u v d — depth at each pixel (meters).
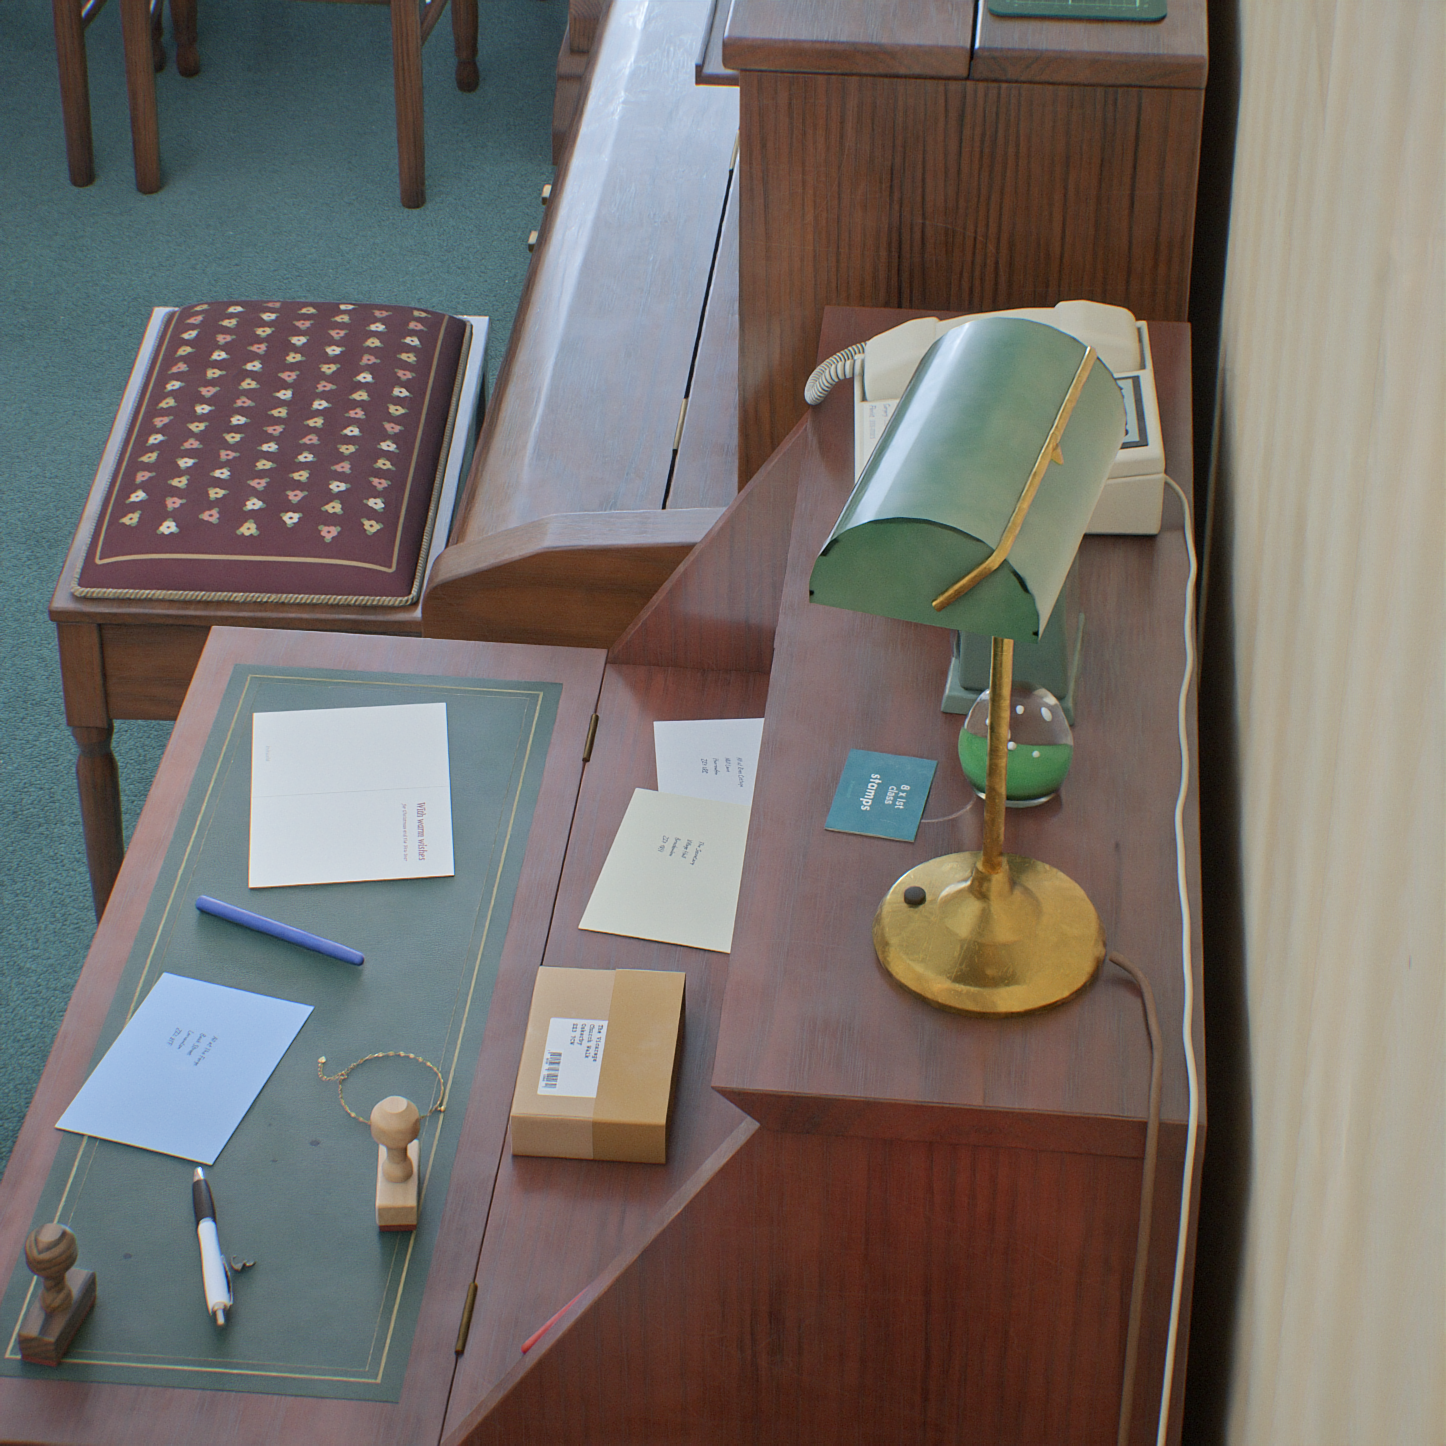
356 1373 2.228
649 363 3.198
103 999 2.518
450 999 2.516
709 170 3.497
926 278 2.758
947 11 2.710
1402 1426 1.230
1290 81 2.133
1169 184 2.700
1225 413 2.644
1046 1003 2.038
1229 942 2.284
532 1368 2.116
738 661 2.837
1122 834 2.177
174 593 3.473
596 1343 2.102
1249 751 2.179
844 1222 2.038
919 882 2.107
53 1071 2.458
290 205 5.213
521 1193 2.357
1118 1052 2.015
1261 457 2.208
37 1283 2.294
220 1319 2.251
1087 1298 2.046
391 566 3.478
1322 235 1.825
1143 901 2.124
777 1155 2.020
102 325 4.928
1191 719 2.273
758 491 2.760
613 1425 2.131
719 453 3.026
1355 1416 1.385
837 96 2.692
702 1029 2.489
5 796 4.062
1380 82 1.555
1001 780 2.032
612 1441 2.138
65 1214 2.344
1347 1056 1.476
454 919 2.588
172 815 2.690
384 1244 2.319
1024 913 2.069
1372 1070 1.376
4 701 4.211
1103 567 2.415
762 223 2.749
